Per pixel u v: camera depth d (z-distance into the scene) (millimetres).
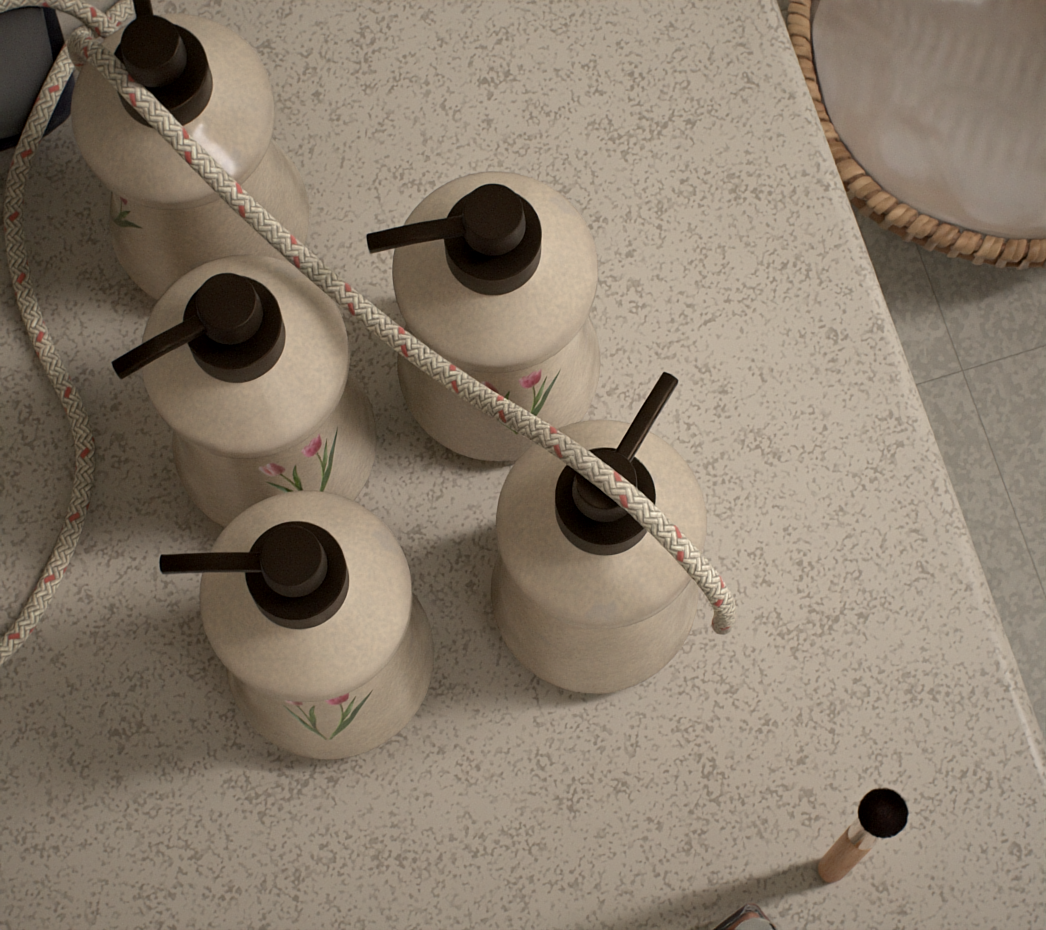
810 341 1005
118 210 962
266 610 824
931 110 1984
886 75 1979
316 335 872
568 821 962
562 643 921
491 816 962
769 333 1006
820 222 1016
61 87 988
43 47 998
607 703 972
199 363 853
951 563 984
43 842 961
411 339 854
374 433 979
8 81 990
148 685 975
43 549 987
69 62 992
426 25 1037
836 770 965
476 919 953
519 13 1038
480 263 851
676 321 1007
